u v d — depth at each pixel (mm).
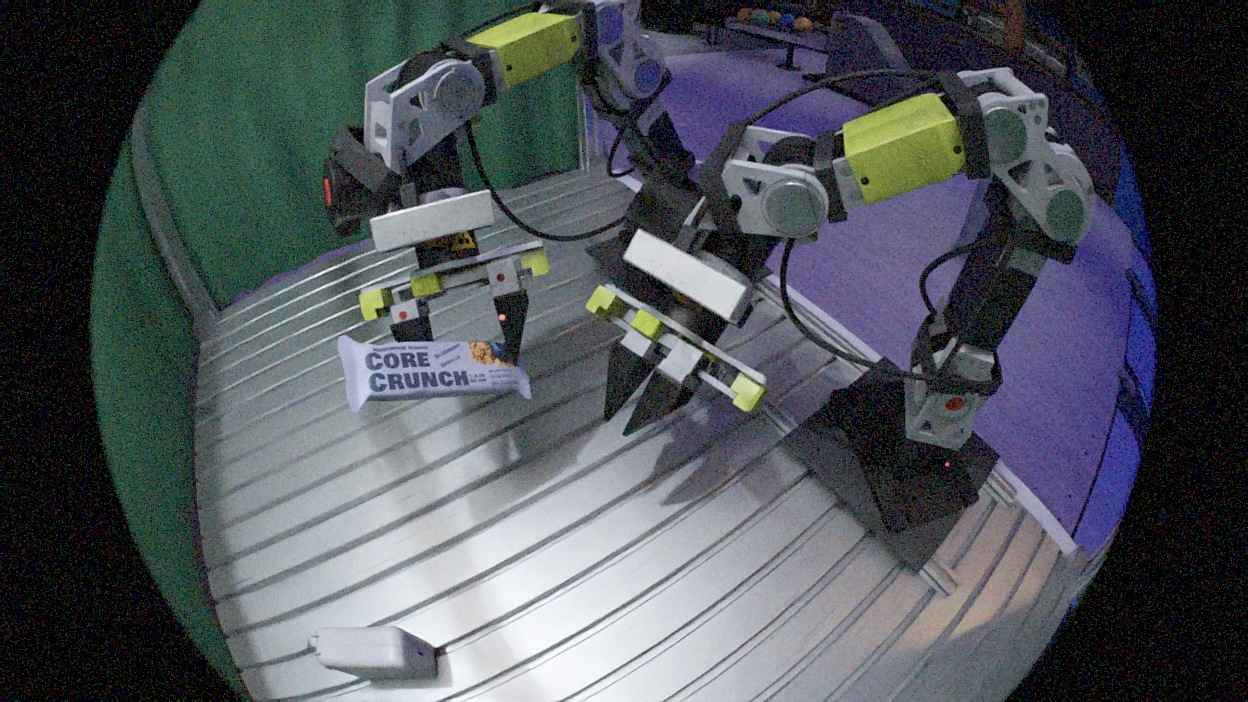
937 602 359
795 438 485
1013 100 191
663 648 368
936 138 236
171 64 370
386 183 319
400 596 383
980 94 227
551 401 557
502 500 465
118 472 239
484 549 425
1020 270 265
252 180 626
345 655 267
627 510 458
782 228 312
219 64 467
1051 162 199
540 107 879
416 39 659
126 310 376
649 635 368
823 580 406
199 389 551
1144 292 1846
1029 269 260
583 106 872
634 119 457
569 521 450
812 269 1929
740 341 631
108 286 313
